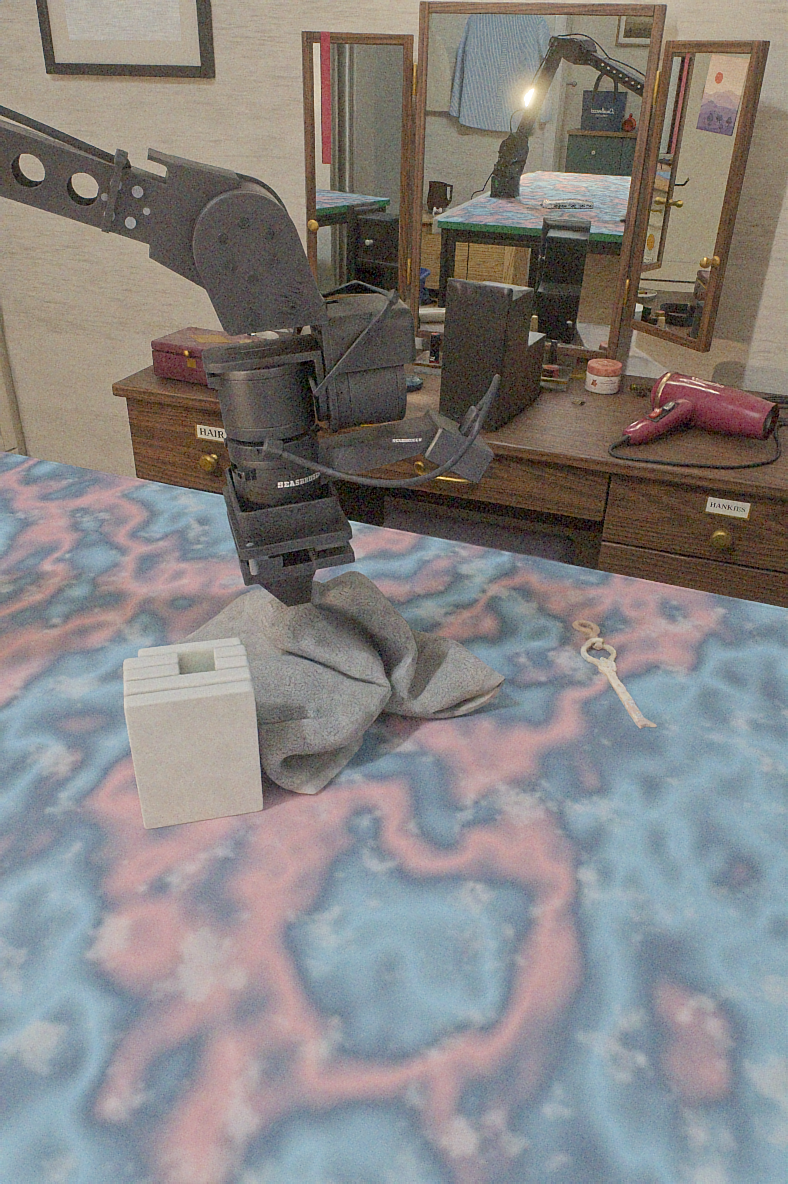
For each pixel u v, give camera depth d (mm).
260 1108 405
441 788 587
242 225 467
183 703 509
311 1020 443
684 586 1469
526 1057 429
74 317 2182
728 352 1704
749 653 730
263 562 561
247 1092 411
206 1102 406
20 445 2416
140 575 816
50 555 844
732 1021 447
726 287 1651
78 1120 398
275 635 620
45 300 2188
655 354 1753
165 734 516
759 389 1717
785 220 1566
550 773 602
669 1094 414
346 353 516
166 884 514
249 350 536
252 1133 395
